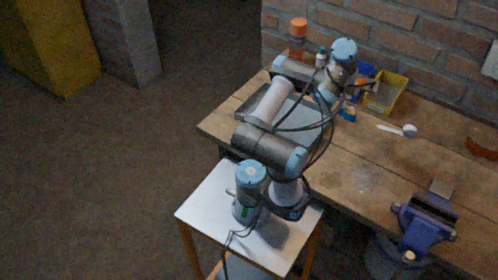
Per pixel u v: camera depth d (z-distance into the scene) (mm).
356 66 959
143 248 2010
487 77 1245
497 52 1131
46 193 2264
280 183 915
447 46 1276
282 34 1708
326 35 1564
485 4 1109
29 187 2297
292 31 1478
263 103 929
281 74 945
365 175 1207
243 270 1658
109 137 2566
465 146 1275
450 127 1338
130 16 2490
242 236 1110
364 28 1434
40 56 2499
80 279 1893
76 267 1938
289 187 951
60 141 2555
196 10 3681
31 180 2334
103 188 2282
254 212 1171
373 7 1355
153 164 2398
